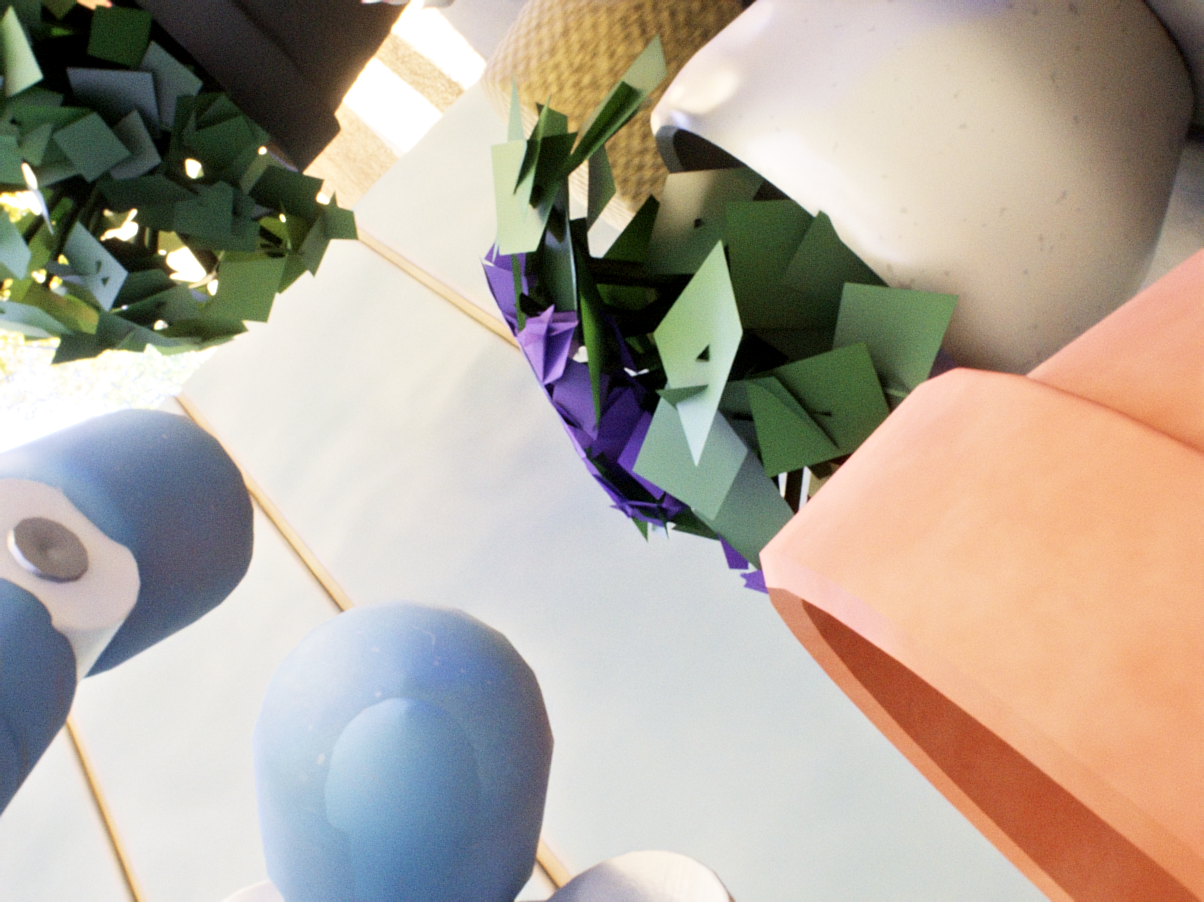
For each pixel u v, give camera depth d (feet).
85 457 0.572
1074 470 0.587
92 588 0.544
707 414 1.185
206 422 3.360
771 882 1.746
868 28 1.256
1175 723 0.520
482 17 2.951
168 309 2.328
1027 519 0.586
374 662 0.458
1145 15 1.298
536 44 1.907
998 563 0.582
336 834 0.451
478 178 3.258
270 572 2.788
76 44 2.392
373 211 3.470
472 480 2.592
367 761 0.446
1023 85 1.237
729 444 1.217
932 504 0.623
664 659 2.064
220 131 2.230
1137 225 1.290
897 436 0.686
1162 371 0.637
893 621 0.593
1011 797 0.945
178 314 2.342
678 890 0.486
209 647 2.755
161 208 2.255
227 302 2.383
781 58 1.268
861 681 0.877
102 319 2.313
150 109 2.207
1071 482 0.584
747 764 1.871
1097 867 0.961
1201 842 0.503
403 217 3.359
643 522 1.406
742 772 1.868
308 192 2.362
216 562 0.598
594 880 0.500
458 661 0.461
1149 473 0.569
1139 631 0.539
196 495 0.590
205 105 2.239
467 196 3.237
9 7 2.220
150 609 0.572
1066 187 1.244
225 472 0.605
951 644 0.573
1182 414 0.610
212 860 2.373
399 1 1.173
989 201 1.229
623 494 1.338
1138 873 0.964
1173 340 0.650
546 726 0.471
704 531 1.437
